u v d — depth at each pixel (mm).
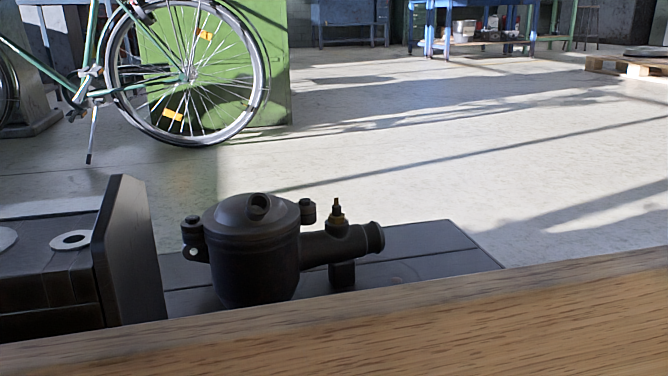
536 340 217
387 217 1452
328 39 8451
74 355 172
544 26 9473
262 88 2161
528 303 208
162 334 182
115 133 2576
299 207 526
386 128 2549
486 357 213
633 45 7345
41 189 1758
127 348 175
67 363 168
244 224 479
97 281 256
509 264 1170
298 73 4938
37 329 258
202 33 2024
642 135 2297
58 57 4538
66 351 174
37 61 1968
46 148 2311
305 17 8368
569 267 222
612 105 3002
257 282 491
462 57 6179
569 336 221
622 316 225
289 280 514
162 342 177
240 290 494
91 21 1926
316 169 1910
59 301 255
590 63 4543
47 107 2852
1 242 278
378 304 197
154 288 362
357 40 7960
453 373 212
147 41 2347
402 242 688
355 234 557
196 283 595
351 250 553
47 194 1706
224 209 494
